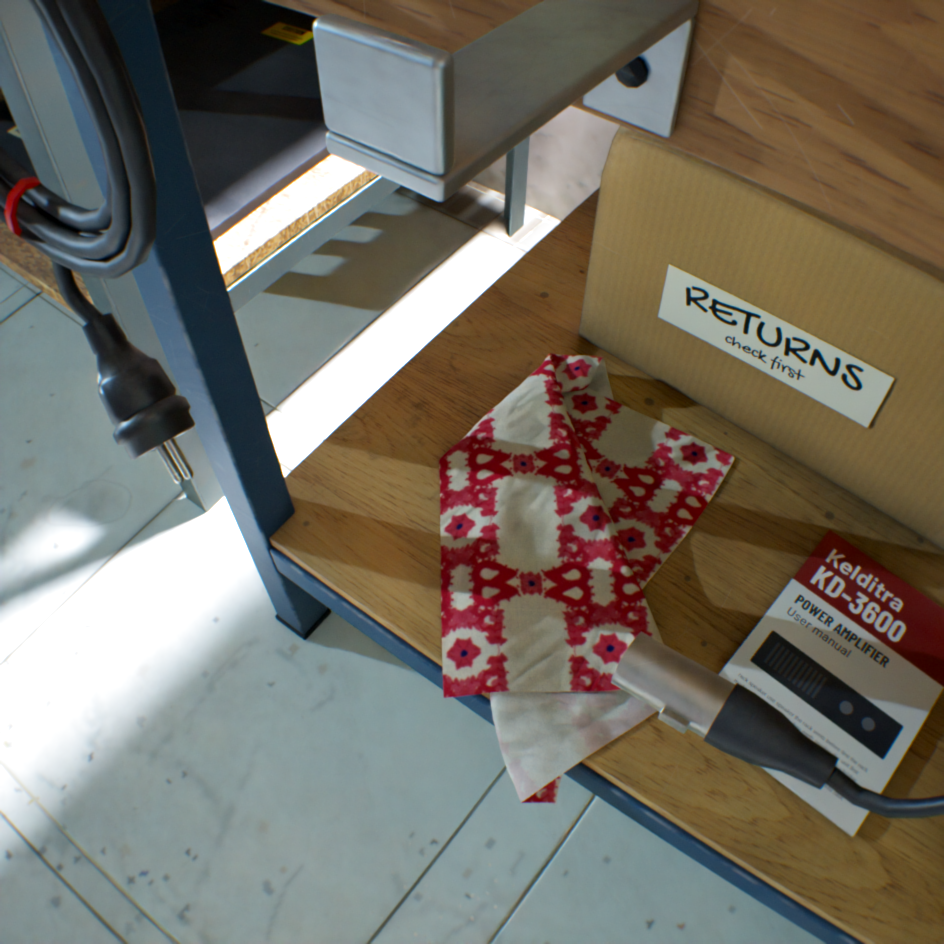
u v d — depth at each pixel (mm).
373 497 734
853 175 160
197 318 498
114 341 362
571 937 713
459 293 1181
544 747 611
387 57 103
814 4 140
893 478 694
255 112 933
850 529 719
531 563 686
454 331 849
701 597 681
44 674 849
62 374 1092
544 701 626
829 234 579
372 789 791
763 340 688
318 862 750
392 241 1244
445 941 711
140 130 221
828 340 644
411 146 113
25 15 481
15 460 1009
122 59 209
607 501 732
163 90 386
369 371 1095
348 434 773
